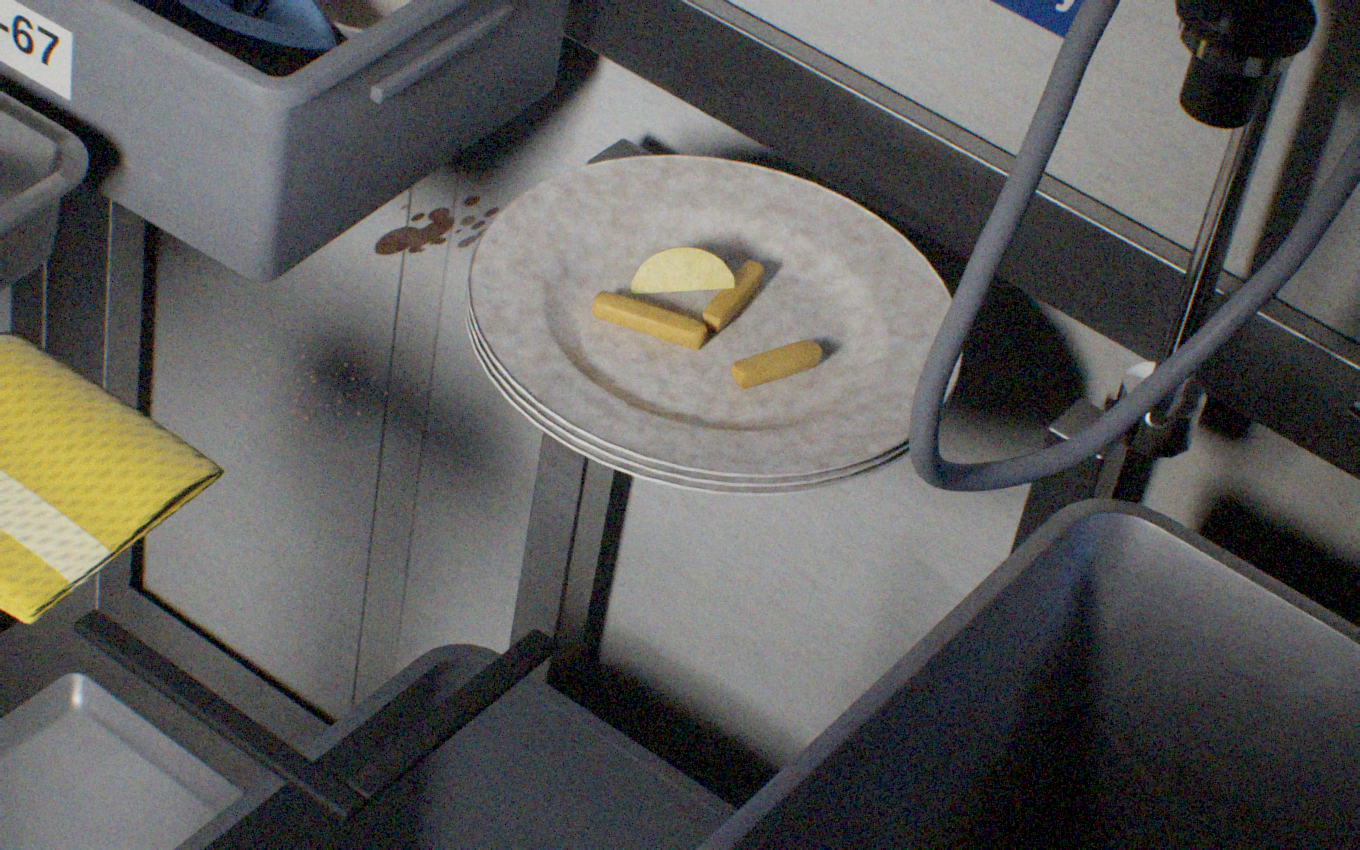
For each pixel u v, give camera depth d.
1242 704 1.635
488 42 1.725
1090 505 1.618
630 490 2.071
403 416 2.183
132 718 2.313
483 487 2.166
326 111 1.609
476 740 1.926
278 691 2.384
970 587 1.918
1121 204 1.702
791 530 1.993
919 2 1.722
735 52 1.795
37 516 1.484
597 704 2.205
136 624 2.414
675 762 2.182
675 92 1.839
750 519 2.012
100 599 2.414
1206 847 1.700
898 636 1.979
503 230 1.664
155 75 1.609
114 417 1.534
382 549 2.274
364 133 1.656
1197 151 1.653
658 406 1.595
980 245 1.344
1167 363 1.507
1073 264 1.715
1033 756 1.737
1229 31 1.404
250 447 2.315
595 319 1.641
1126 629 1.661
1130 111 1.668
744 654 2.080
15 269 1.611
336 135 1.631
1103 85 1.671
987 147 1.729
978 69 1.719
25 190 1.646
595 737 1.854
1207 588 1.612
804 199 1.728
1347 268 1.629
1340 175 1.444
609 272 1.673
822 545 1.982
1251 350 1.667
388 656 2.334
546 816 1.919
